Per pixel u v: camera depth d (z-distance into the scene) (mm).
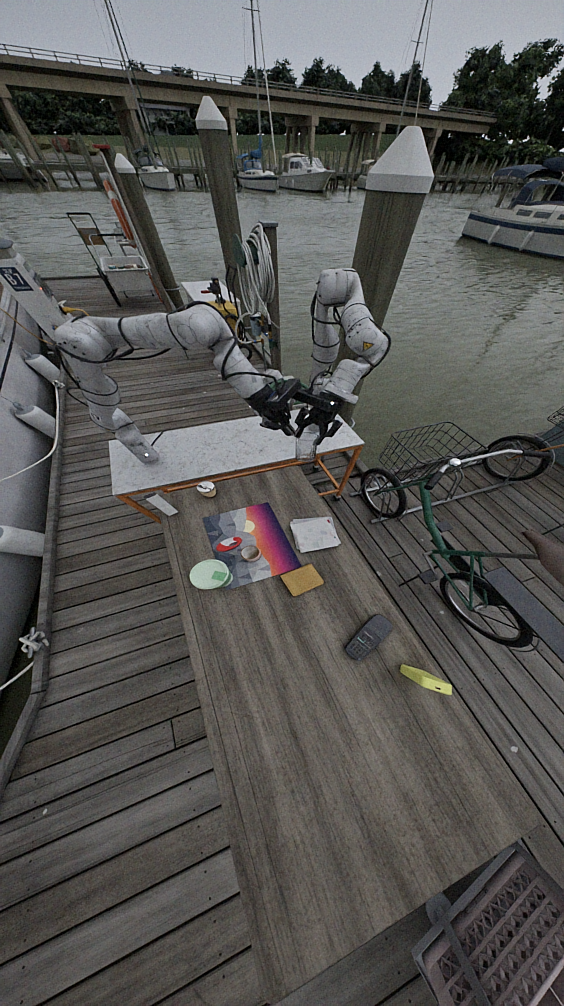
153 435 1275
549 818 1051
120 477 1106
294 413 1418
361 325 544
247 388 552
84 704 1224
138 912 895
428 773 562
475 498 2051
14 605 1727
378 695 642
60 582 1563
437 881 478
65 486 2004
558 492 2114
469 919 795
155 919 887
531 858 834
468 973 682
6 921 877
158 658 1344
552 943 688
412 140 1026
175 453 1203
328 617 747
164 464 1159
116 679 1286
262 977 417
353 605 769
